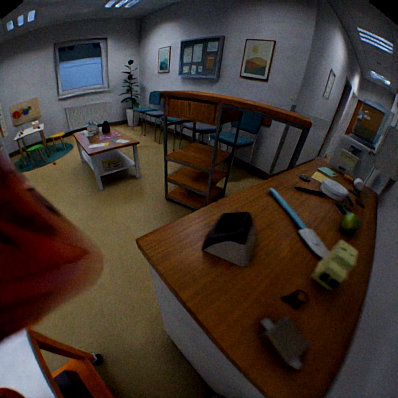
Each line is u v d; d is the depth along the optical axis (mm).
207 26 1582
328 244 371
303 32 943
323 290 283
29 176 1937
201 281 277
